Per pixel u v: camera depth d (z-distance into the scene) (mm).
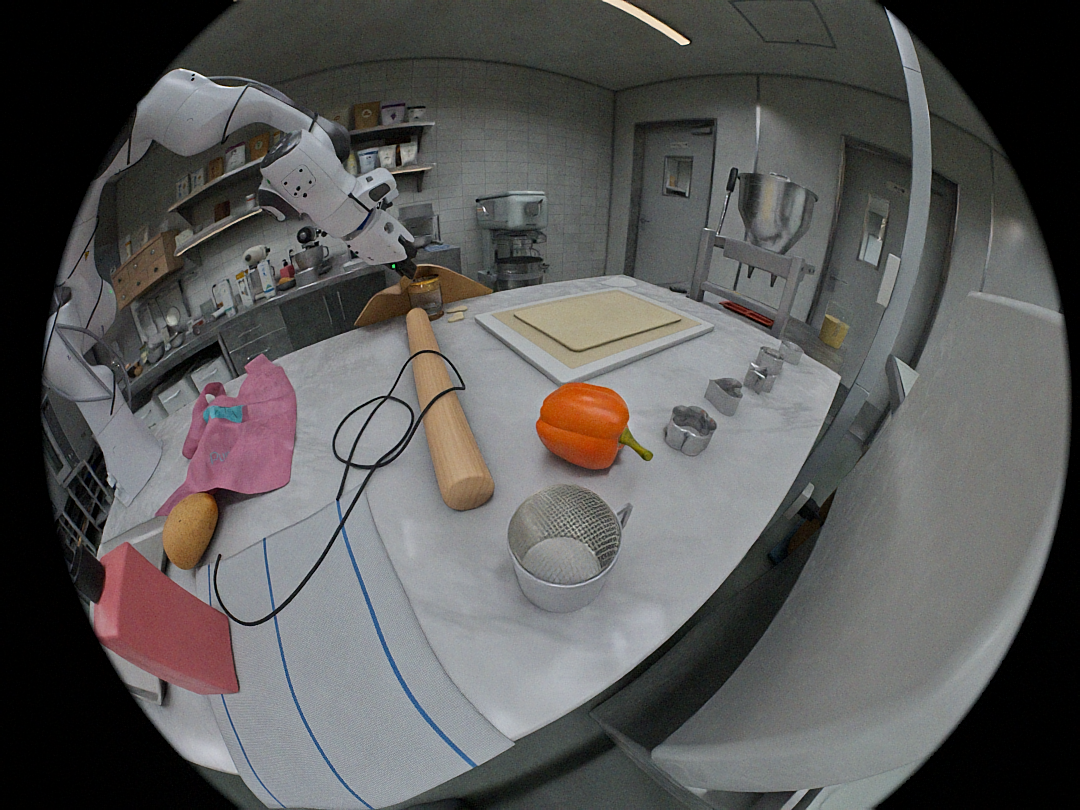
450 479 215
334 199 255
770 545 977
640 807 243
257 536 176
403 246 410
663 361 456
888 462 178
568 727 515
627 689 512
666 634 156
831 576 159
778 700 81
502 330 506
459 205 1956
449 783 307
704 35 630
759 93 950
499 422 332
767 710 80
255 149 687
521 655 147
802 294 1525
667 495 255
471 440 257
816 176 1033
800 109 806
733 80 1017
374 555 193
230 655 71
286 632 118
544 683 132
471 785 315
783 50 445
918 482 100
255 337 1069
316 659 111
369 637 139
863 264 1098
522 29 820
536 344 462
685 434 286
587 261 2959
